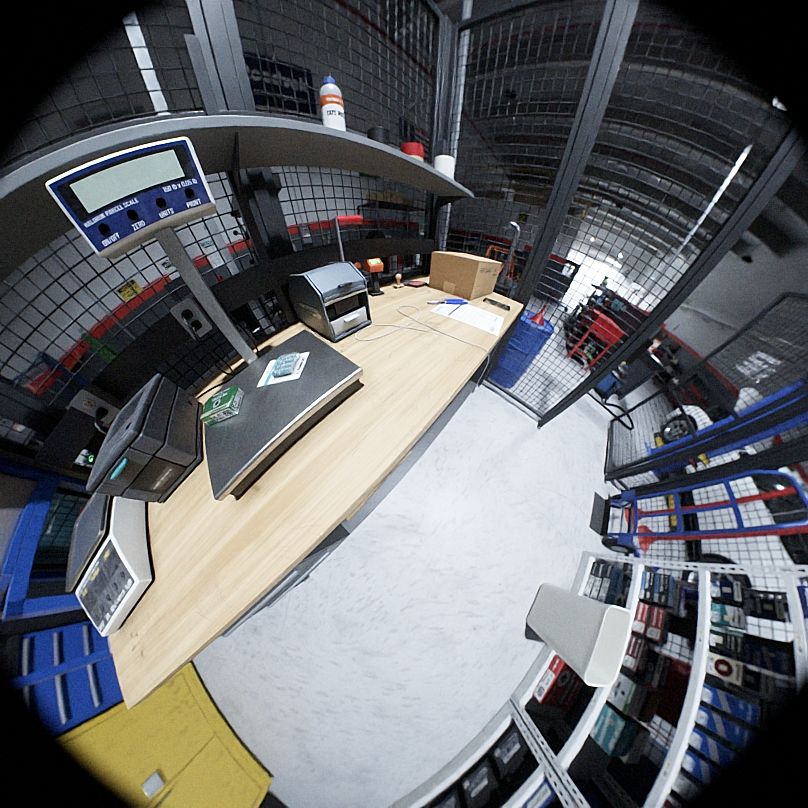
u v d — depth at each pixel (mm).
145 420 100
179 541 107
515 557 718
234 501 180
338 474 230
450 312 550
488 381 1437
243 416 218
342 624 488
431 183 361
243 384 263
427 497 982
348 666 319
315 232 1842
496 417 1335
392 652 401
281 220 279
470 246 4352
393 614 553
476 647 397
